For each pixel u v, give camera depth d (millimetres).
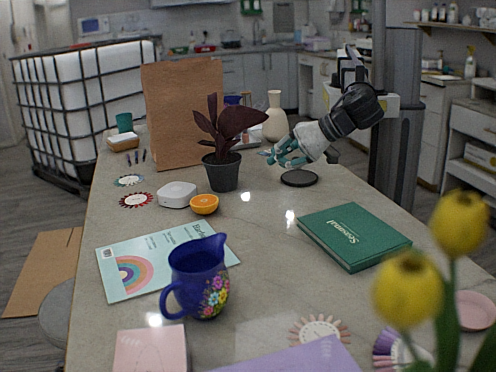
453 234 207
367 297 656
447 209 212
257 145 1434
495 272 1768
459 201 228
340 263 750
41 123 2929
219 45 4774
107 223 952
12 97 4457
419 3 2907
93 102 2646
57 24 6942
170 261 609
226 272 616
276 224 914
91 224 950
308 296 672
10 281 1901
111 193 1121
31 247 2234
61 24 6970
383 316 179
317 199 1022
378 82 1390
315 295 673
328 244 783
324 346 477
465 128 2241
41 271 1988
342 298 660
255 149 1415
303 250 808
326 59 3843
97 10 4147
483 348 263
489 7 2221
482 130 2101
